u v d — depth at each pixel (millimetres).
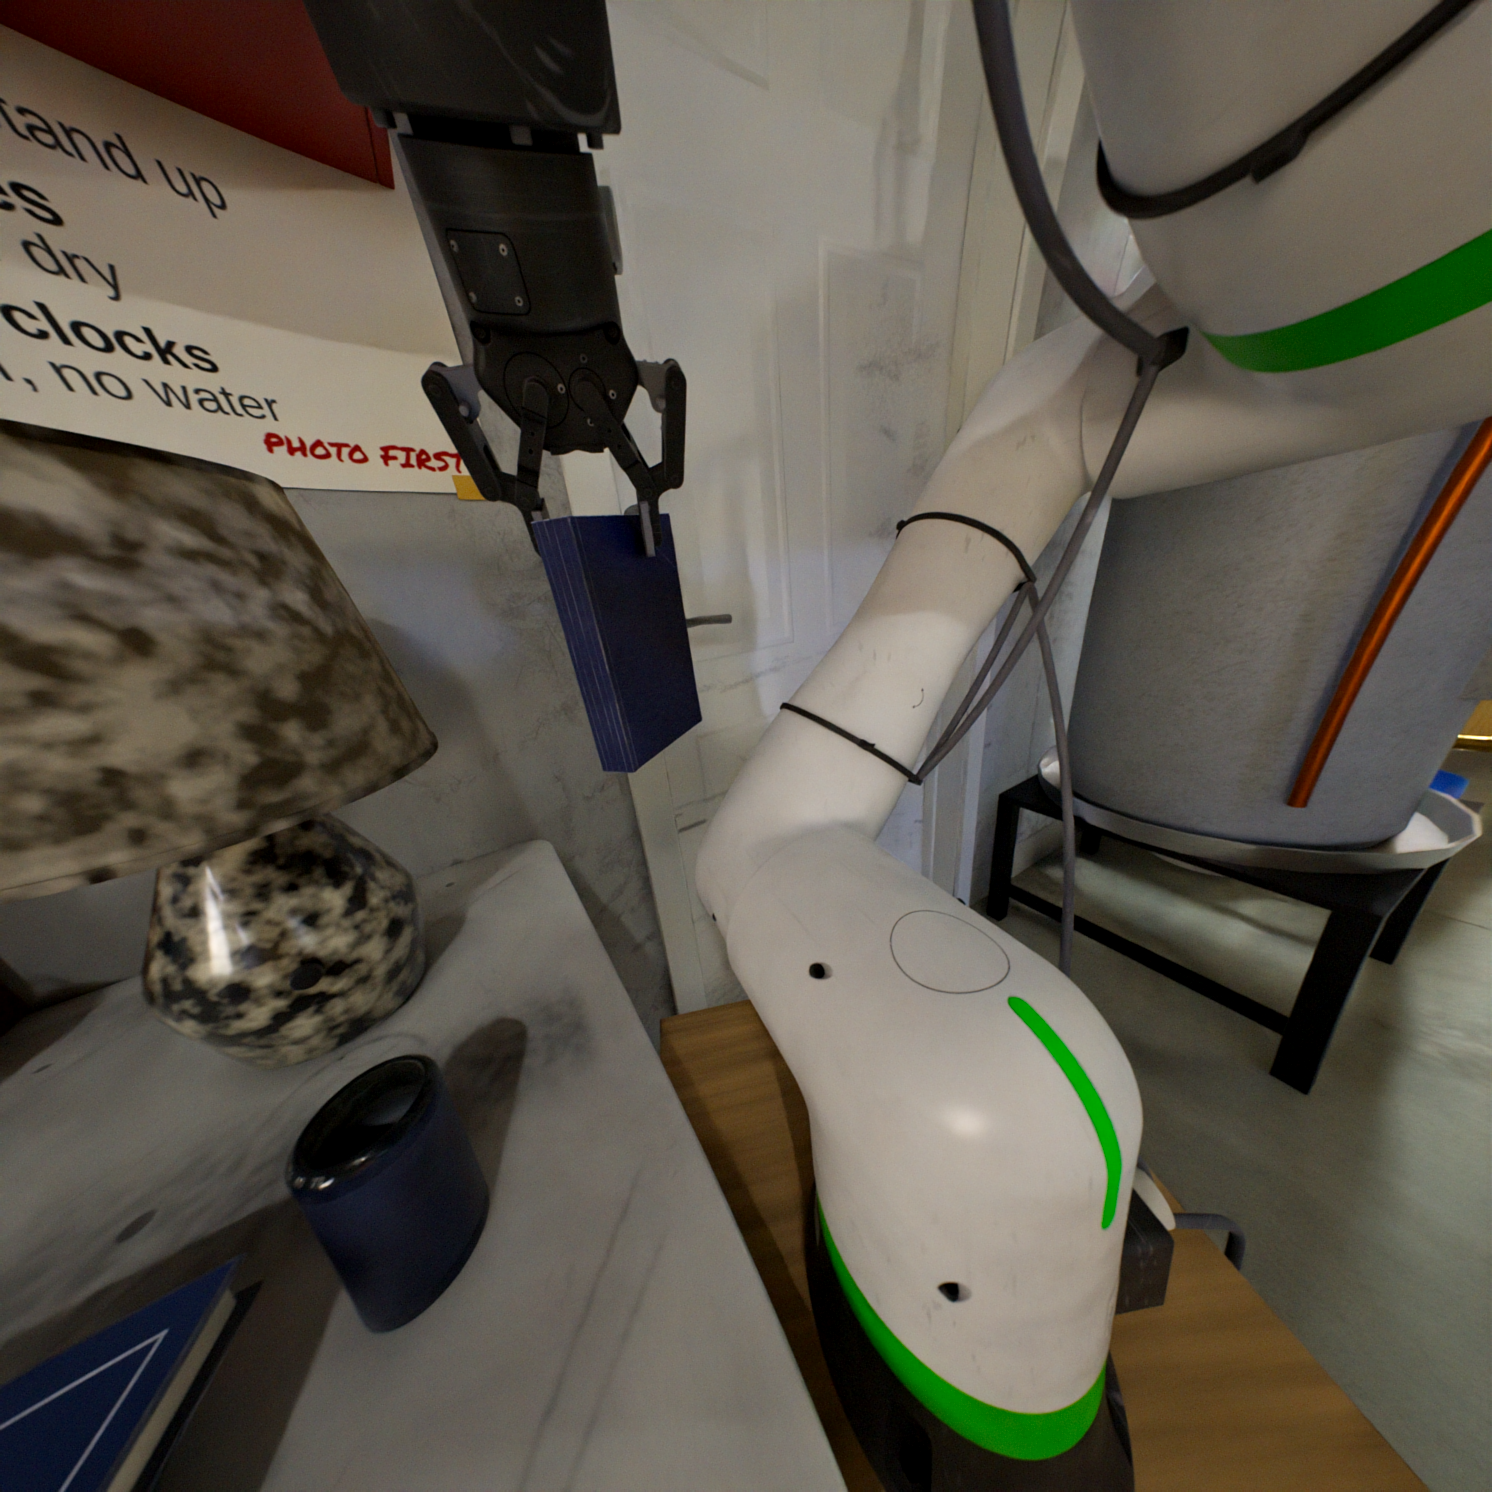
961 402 1019
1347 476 780
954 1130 173
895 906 242
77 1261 314
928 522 352
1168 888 1501
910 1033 191
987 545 335
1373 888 895
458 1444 227
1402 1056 1057
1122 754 1077
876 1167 194
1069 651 1403
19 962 495
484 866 637
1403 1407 712
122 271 426
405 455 522
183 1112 380
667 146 675
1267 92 146
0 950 488
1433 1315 774
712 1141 380
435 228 216
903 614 344
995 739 1320
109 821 257
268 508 315
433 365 259
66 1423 202
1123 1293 277
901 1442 257
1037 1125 166
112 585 254
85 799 253
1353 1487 262
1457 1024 1117
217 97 419
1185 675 952
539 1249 272
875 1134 191
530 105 182
